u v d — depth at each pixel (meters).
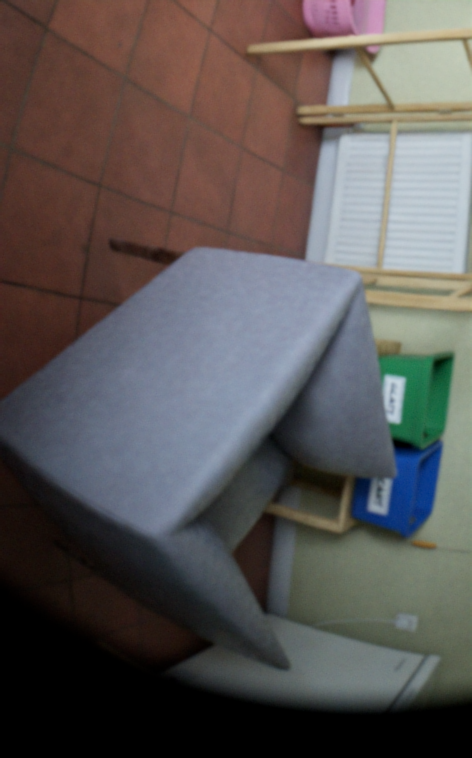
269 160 2.110
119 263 1.362
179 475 0.569
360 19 2.609
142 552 0.497
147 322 0.923
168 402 0.707
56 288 1.148
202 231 1.711
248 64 2.007
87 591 0.916
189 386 0.746
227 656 1.176
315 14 2.499
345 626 1.542
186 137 1.671
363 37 1.827
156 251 1.266
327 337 0.921
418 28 2.576
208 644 1.262
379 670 1.204
